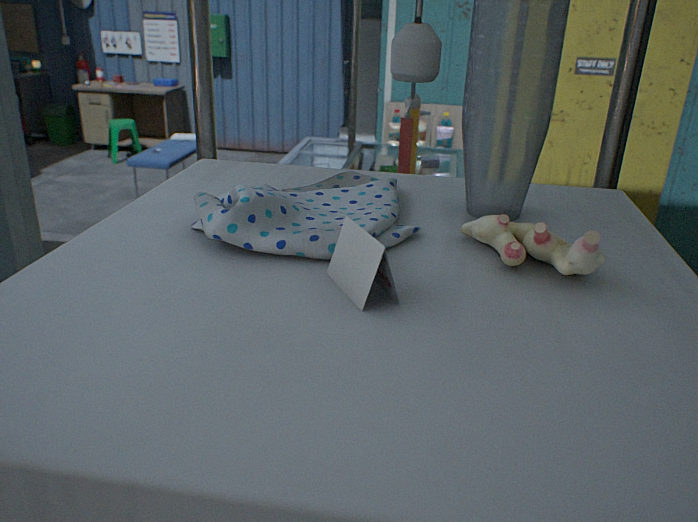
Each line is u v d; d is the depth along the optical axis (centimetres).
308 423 34.6
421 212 69.6
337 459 32.0
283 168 85.2
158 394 36.7
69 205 558.0
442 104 342.1
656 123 323.3
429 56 107.4
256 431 33.9
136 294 48.6
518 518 28.8
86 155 726.2
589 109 326.1
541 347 43.1
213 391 37.1
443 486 30.5
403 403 36.6
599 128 329.0
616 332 45.4
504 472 31.5
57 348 41.0
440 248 59.7
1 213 263.3
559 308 48.7
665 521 28.9
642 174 334.5
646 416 36.2
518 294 50.8
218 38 704.8
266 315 46.1
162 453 32.0
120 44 740.6
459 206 72.0
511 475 31.3
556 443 33.7
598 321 46.9
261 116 750.2
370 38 427.9
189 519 30.7
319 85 723.6
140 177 648.5
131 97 760.5
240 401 36.3
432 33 107.6
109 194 591.6
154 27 726.6
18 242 280.5
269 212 58.2
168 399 36.3
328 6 685.4
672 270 56.5
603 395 38.0
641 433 34.8
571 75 321.1
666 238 350.6
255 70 729.5
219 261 55.1
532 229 57.6
